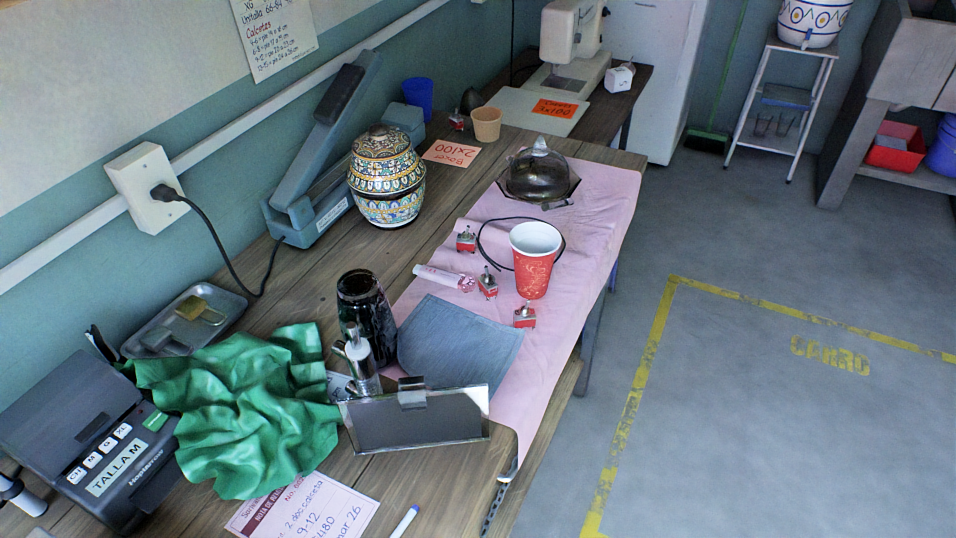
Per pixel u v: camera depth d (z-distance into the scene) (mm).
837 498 1511
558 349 815
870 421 1683
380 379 775
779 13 2286
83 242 722
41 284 687
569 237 990
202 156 840
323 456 668
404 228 1019
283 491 658
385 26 1183
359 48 1105
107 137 711
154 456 616
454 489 657
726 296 2084
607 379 1823
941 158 2218
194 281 915
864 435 1649
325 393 742
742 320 1996
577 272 922
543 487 1560
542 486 1562
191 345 807
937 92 1941
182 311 850
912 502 1495
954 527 1440
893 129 2389
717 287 2120
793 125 2765
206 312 871
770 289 2107
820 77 2506
